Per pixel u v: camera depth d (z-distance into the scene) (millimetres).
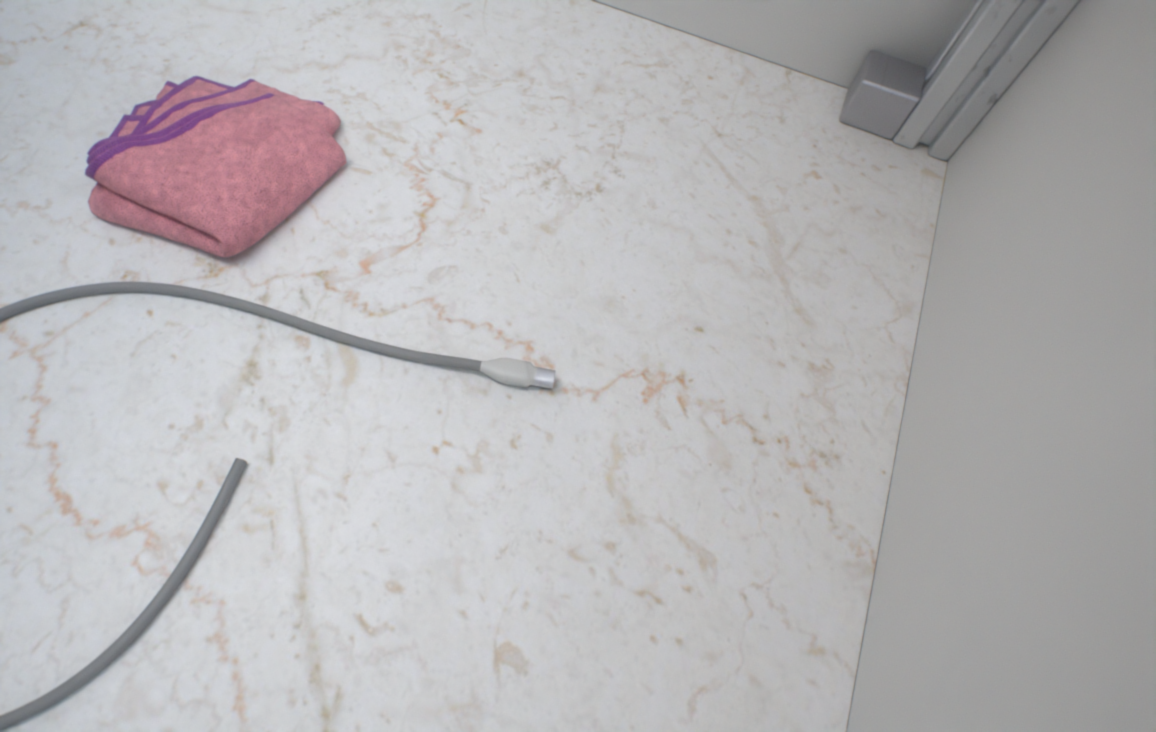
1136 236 245
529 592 322
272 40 472
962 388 326
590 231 421
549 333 386
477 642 310
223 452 340
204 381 356
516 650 310
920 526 313
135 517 322
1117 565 196
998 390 294
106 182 373
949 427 323
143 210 382
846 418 377
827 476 361
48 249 383
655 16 511
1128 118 279
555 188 434
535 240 414
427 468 345
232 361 362
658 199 437
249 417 349
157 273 382
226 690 293
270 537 323
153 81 446
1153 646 174
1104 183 277
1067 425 241
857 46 471
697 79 491
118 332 364
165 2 481
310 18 486
